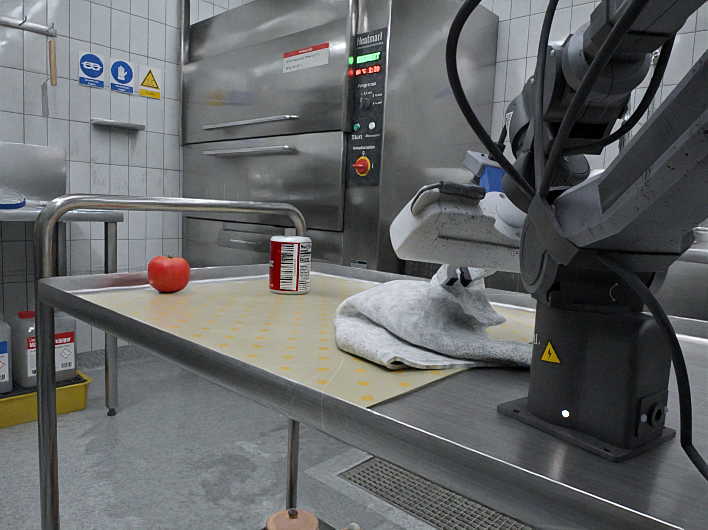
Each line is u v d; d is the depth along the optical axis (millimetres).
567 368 347
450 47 282
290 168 2402
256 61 2530
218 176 2803
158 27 2917
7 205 1959
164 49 2958
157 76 2939
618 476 295
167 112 3015
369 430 310
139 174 2933
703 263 1486
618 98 351
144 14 2850
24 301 2570
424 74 2216
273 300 770
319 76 2241
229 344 522
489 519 1664
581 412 343
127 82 2819
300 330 595
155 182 3009
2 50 2382
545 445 332
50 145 2579
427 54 2216
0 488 1667
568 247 313
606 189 287
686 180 232
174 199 873
